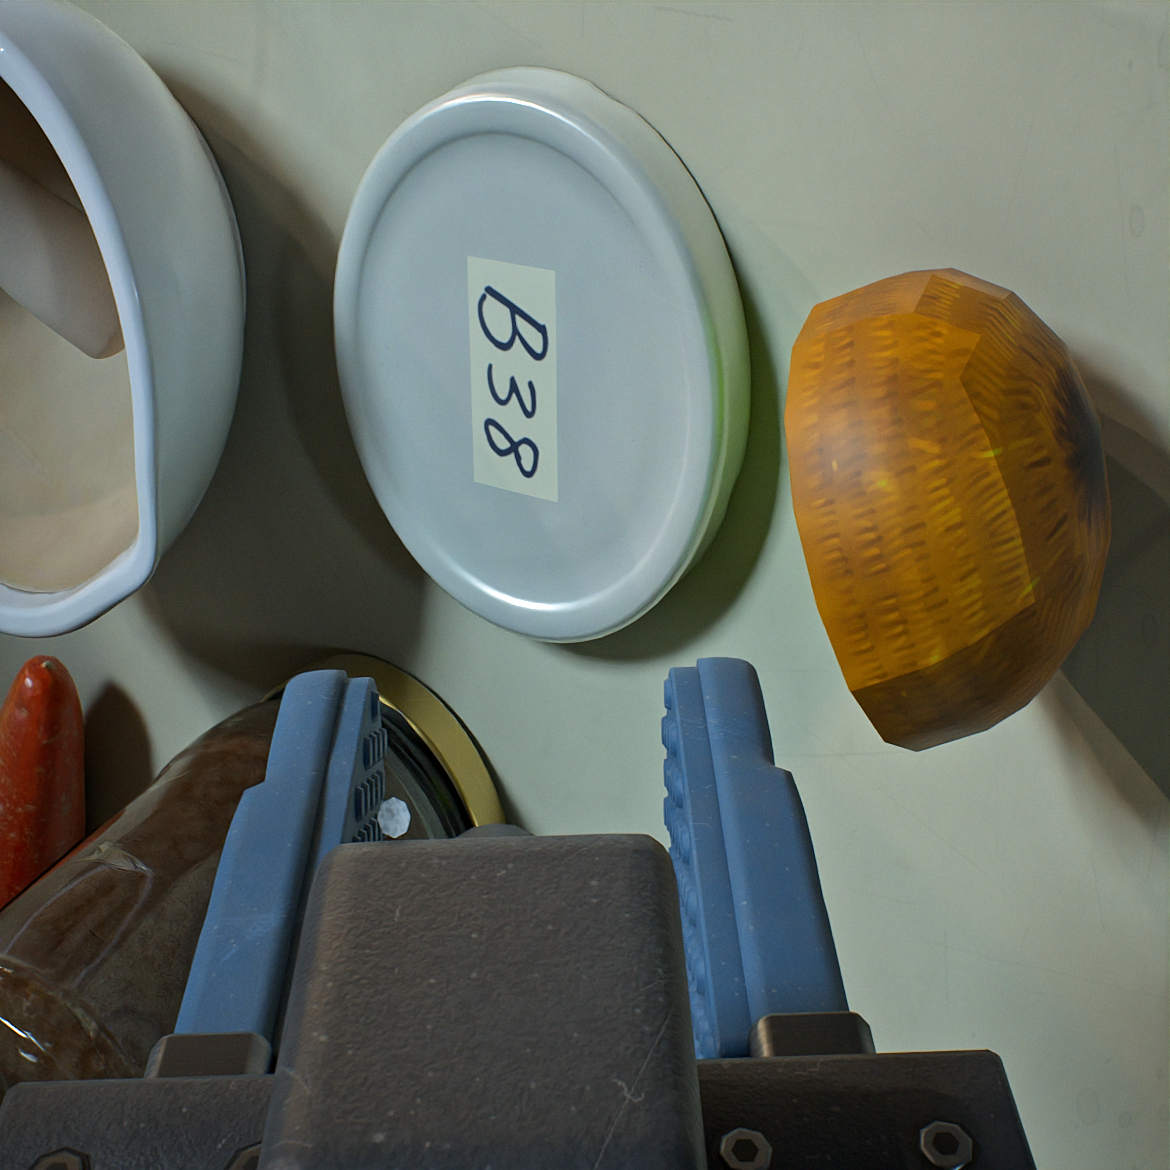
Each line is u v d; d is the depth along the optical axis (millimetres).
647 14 261
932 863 282
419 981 96
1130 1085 276
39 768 362
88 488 326
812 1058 118
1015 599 208
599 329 269
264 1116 114
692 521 270
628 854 106
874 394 210
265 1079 118
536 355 276
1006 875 275
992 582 207
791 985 136
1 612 310
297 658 345
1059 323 243
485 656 318
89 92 270
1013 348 213
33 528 326
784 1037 129
